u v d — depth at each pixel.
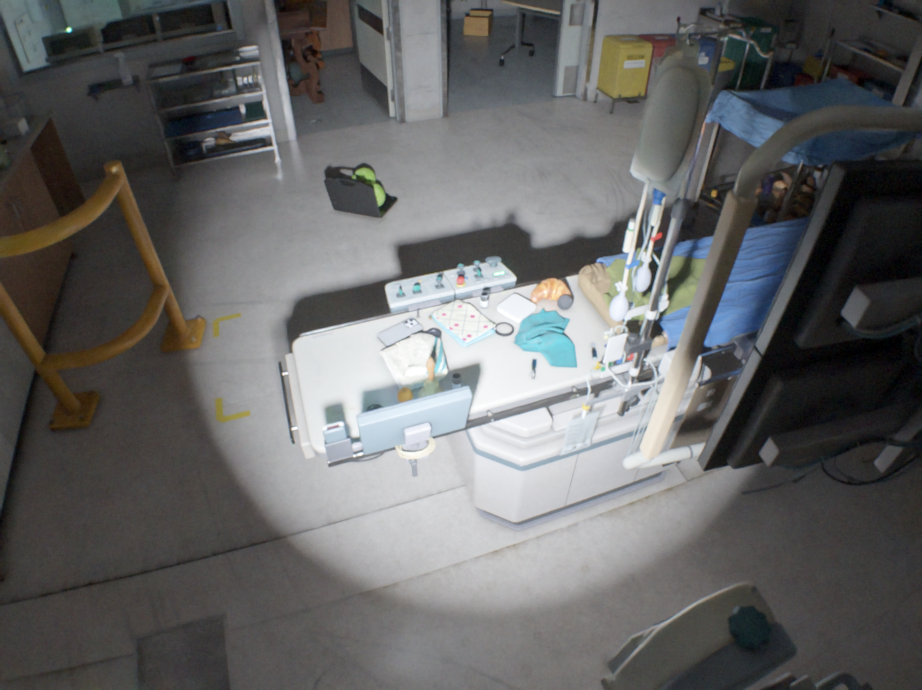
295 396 1.738
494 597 2.043
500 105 5.600
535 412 1.900
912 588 1.982
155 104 4.148
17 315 2.202
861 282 0.842
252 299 3.314
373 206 3.859
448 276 2.158
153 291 2.735
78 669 1.765
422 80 5.050
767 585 2.044
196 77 4.345
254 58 4.154
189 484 2.377
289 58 6.410
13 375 2.497
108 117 4.274
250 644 1.890
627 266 1.359
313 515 2.287
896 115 0.636
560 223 3.936
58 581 2.007
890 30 4.698
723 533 2.219
